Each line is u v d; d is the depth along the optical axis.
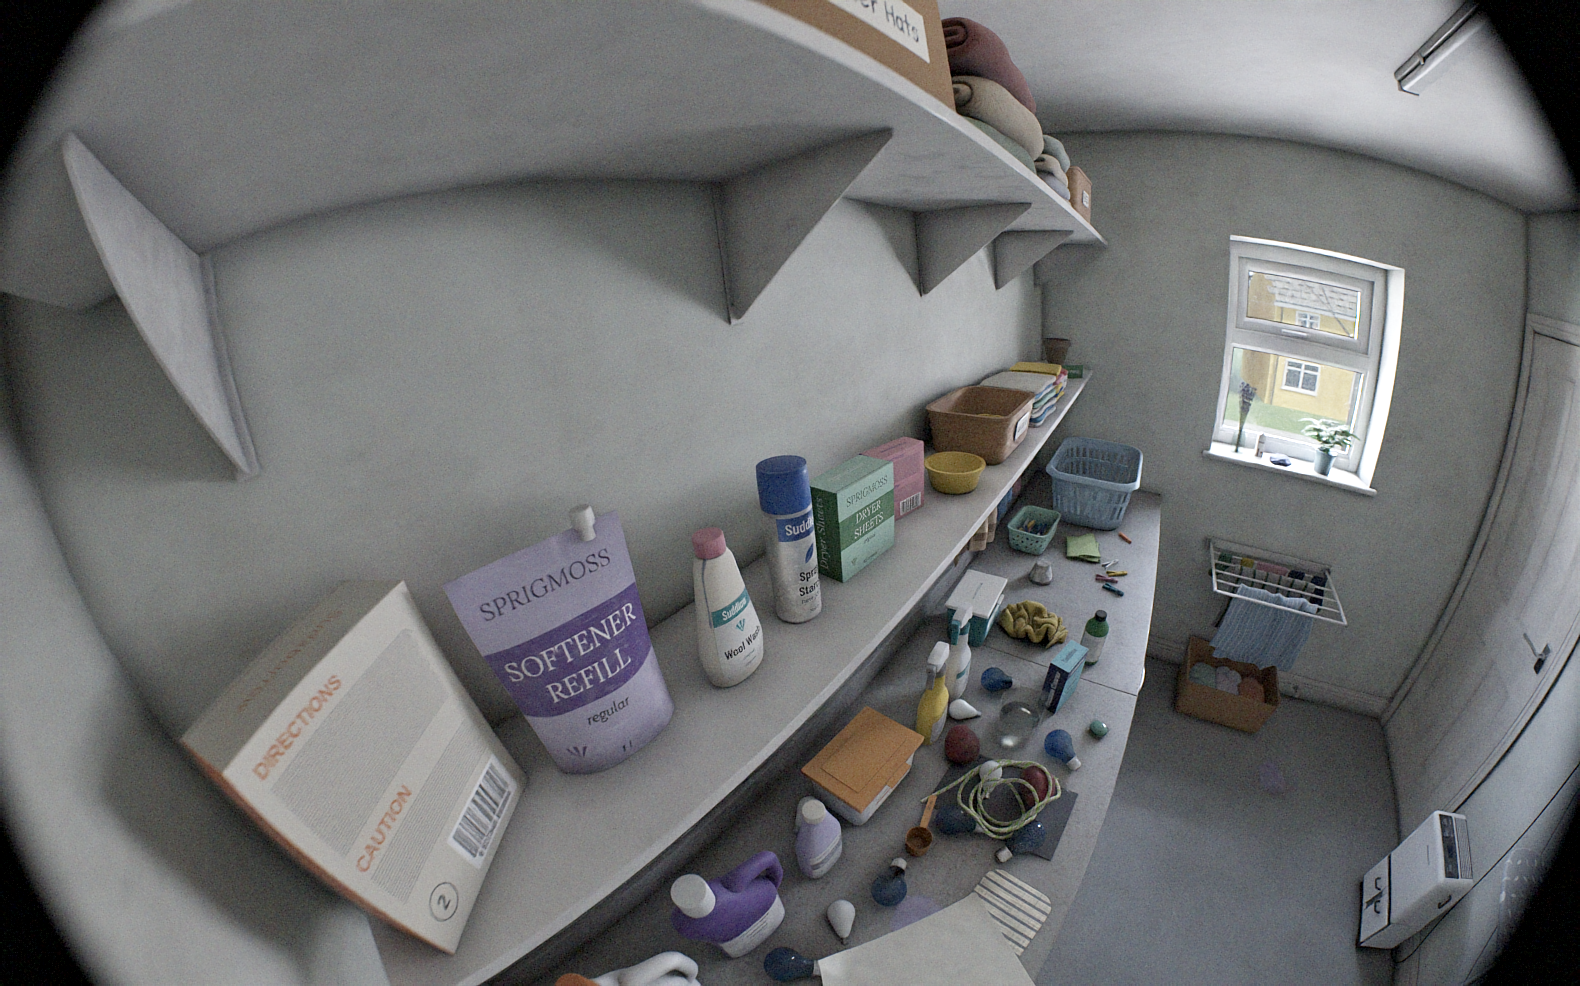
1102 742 0.811
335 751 0.183
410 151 0.204
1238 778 1.217
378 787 0.207
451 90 0.158
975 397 1.136
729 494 0.649
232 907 0.111
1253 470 1.404
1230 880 0.875
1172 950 0.763
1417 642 0.865
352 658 0.216
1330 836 0.764
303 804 0.146
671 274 0.504
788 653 0.521
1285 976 0.441
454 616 0.391
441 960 0.194
